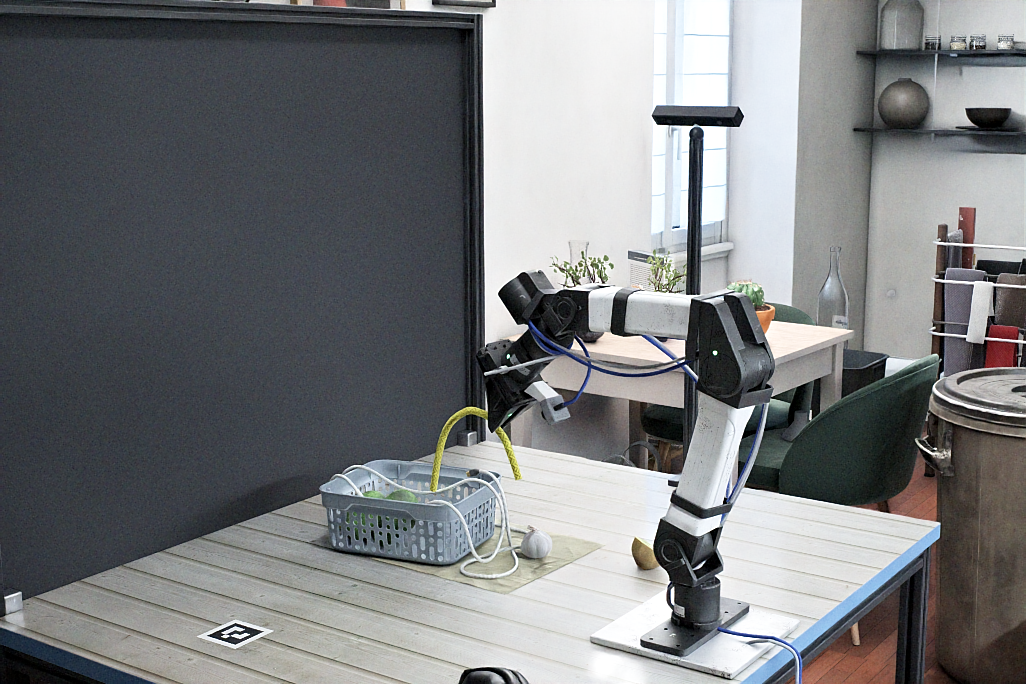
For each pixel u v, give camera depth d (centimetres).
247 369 238.5
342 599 206.0
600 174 453.5
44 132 200.3
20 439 202.5
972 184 623.2
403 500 224.7
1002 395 344.9
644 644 185.9
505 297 200.8
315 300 250.5
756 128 586.4
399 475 240.2
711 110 246.4
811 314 608.4
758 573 216.0
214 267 229.8
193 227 225.2
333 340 255.5
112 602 205.1
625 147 464.6
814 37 580.4
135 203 215.1
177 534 229.3
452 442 288.7
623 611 201.1
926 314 644.4
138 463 221.0
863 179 641.8
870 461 373.0
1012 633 339.8
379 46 257.3
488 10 395.0
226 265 232.0
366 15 250.1
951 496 347.4
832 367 424.2
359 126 255.2
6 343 198.9
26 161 198.4
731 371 178.0
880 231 650.7
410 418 276.5
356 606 203.3
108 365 214.1
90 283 209.8
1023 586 336.2
